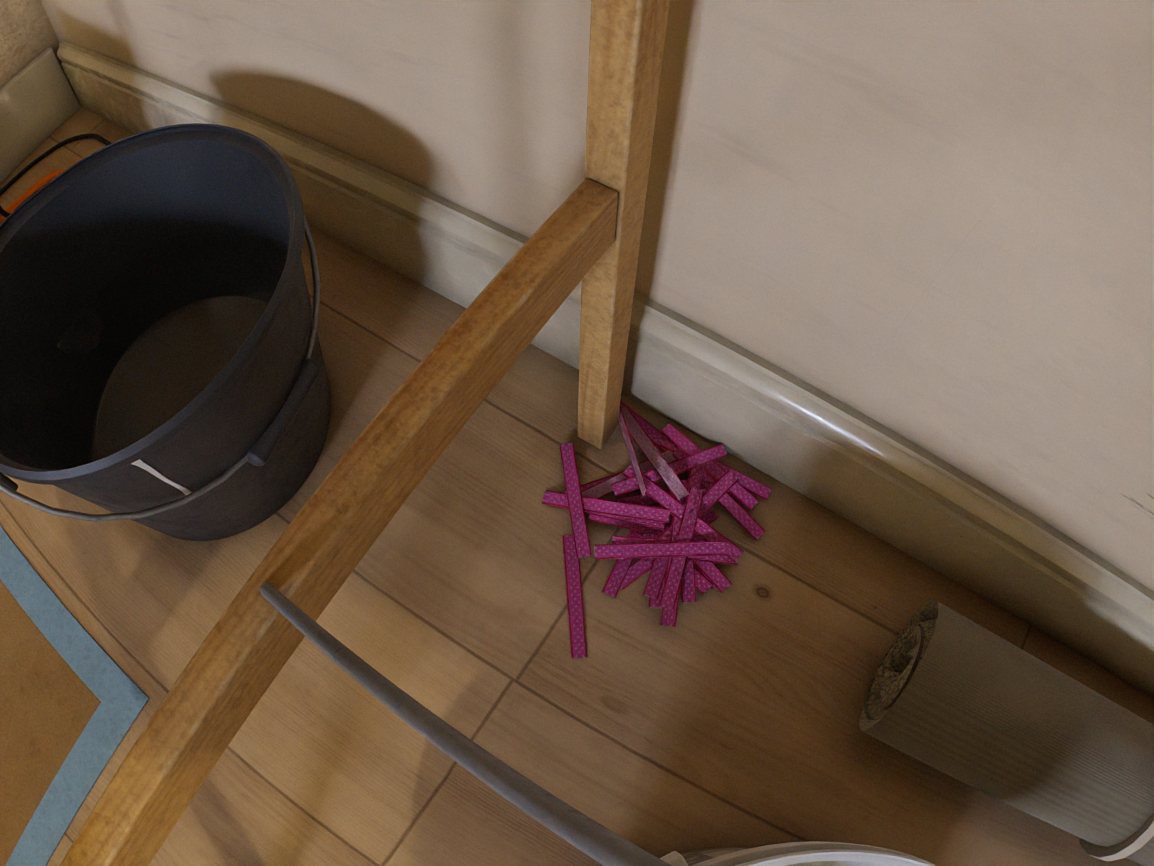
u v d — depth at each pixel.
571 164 0.492
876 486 0.566
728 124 0.393
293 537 0.286
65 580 0.564
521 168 0.524
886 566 0.614
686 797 0.525
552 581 0.598
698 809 0.521
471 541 0.609
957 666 0.461
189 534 0.561
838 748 0.544
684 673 0.569
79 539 0.583
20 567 0.563
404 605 0.582
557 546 0.611
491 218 0.597
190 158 0.523
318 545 0.285
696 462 0.638
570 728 0.546
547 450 0.648
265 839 0.486
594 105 0.332
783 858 0.311
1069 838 0.501
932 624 0.508
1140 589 0.479
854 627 0.589
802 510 0.634
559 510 0.625
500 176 0.544
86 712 0.512
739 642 0.582
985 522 0.518
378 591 0.586
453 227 0.609
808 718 0.555
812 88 0.343
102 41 0.699
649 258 0.531
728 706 0.558
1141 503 0.421
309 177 0.666
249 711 0.285
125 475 0.409
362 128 0.585
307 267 0.726
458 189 0.587
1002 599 0.586
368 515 0.307
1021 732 0.442
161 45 0.637
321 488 0.296
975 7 0.256
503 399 0.668
